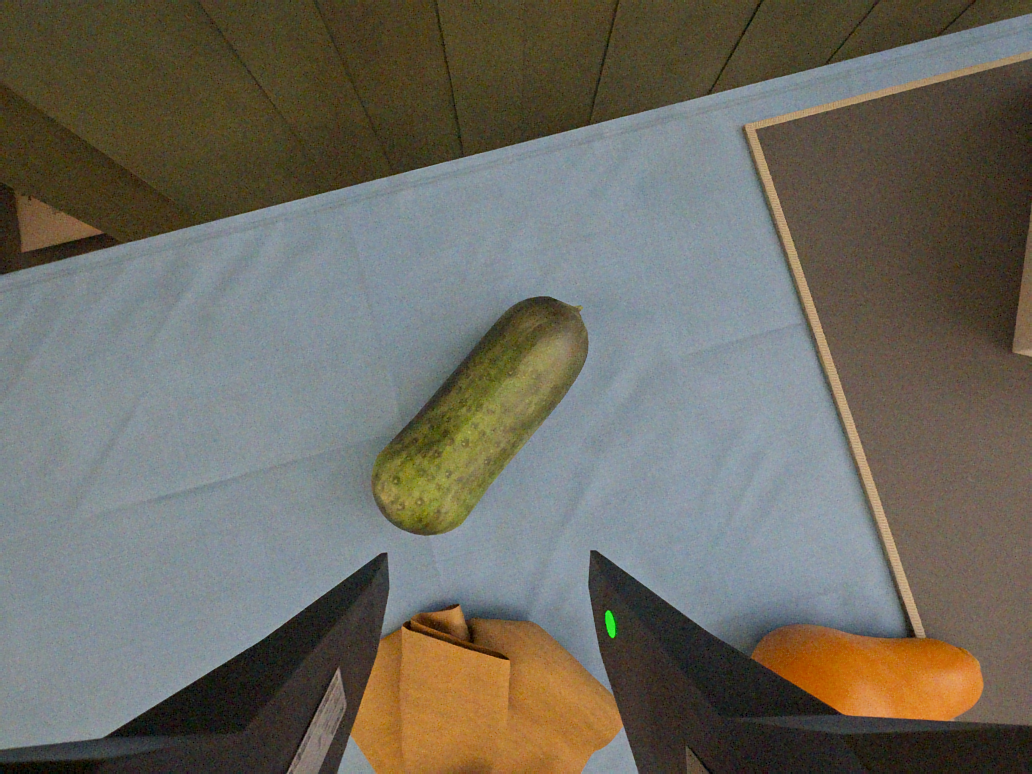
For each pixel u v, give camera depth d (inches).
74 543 10.75
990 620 10.61
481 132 15.19
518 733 9.48
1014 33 12.11
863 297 11.28
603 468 11.00
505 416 9.19
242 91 11.26
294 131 12.88
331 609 3.55
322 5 9.81
